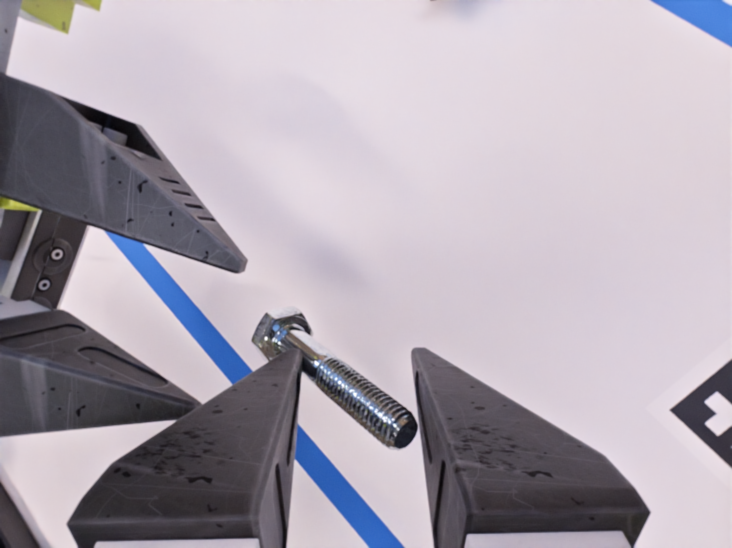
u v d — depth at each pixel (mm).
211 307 262
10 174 98
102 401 110
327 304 242
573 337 206
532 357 210
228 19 273
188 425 82
